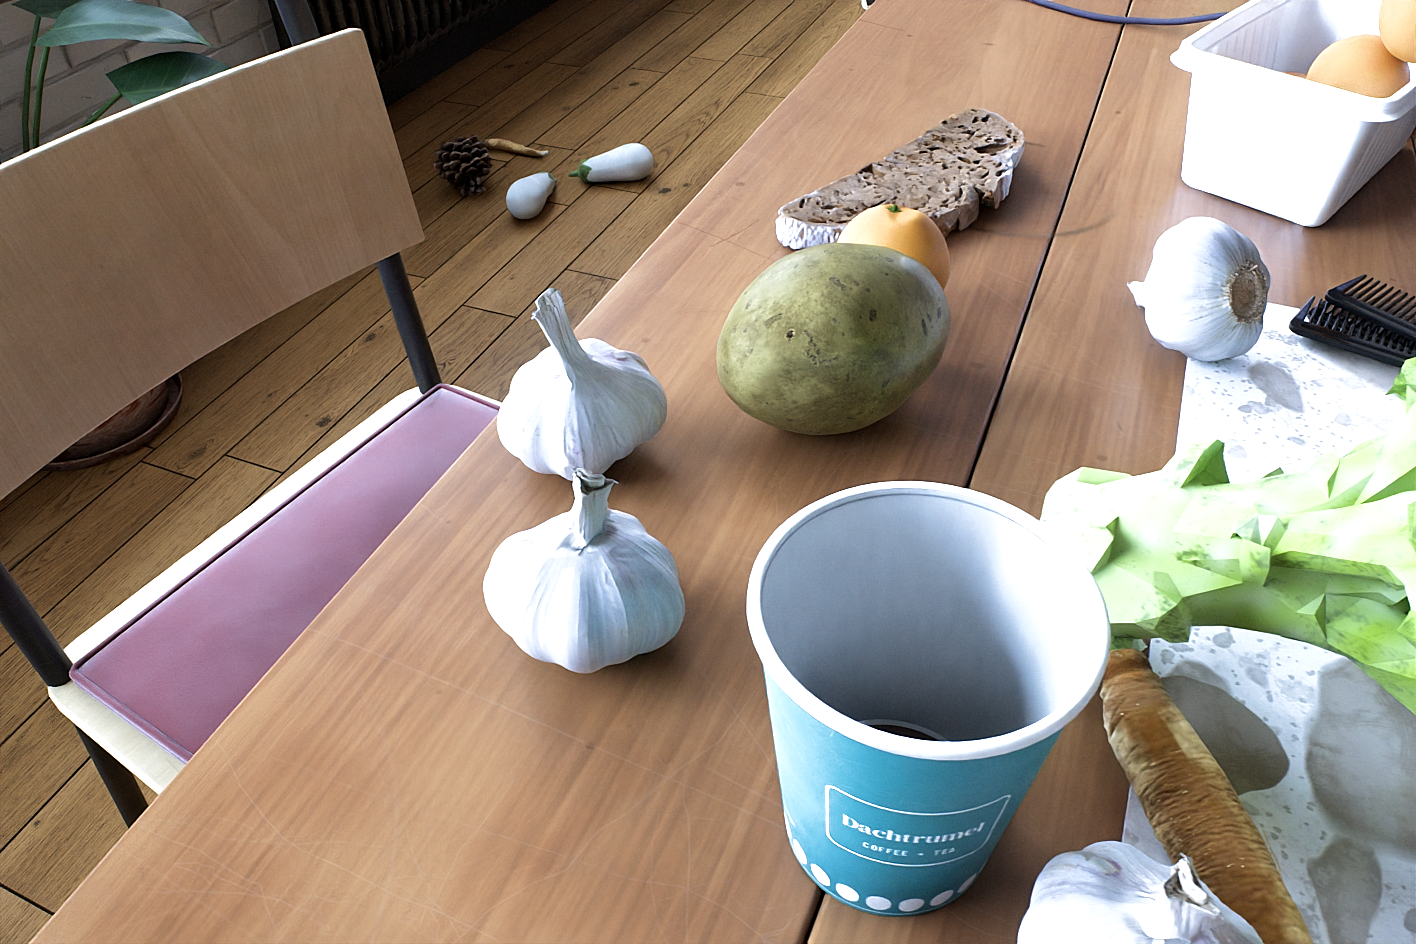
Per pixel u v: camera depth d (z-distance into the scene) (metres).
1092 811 0.296
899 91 0.687
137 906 0.278
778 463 0.411
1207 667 0.330
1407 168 0.599
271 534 0.782
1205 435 0.416
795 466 0.409
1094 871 0.239
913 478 0.403
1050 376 0.451
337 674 0.337
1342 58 0.528
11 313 0.617
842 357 0.376
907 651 0.296
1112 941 0.223
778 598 0.259
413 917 0.276
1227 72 0.518
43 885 1.061
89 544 1.437
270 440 1.601
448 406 0.895
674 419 0.432
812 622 0.279
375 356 1.763
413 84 2.623
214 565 0.759
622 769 0.310
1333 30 0.623
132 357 0.695
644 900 0.279
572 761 0.312
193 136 0.691
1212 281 0.421
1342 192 0.533
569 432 0.376
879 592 0.283
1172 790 0.273
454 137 2.416
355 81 0.762
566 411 0.375
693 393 0.445
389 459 0.842
